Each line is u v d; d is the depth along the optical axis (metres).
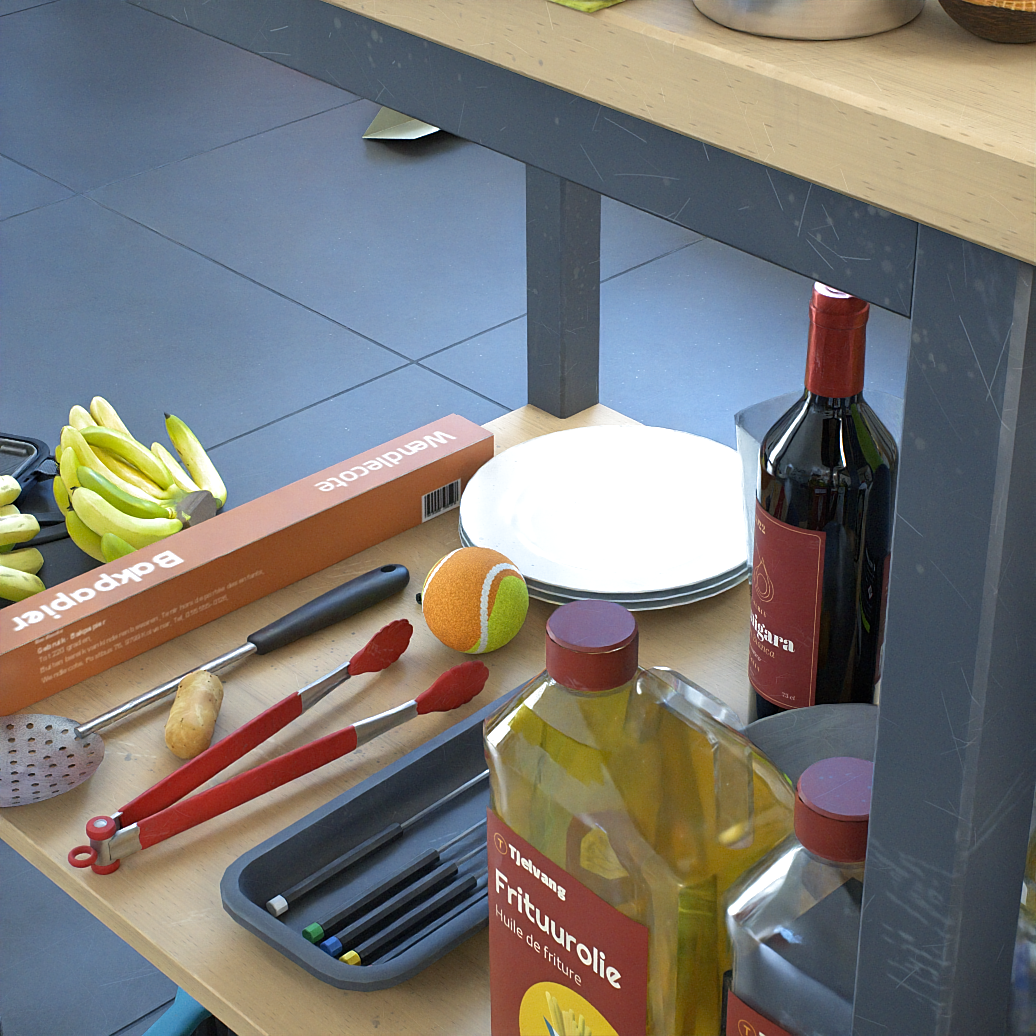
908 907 0.790
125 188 2.858
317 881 1.276
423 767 1.339
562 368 1.713
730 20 0.682
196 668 1.449
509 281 2.627
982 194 0.619
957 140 0.619
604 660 1.015
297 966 1.235
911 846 0.778
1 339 2.519
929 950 0.790
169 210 2.801
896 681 0.755
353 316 2.557
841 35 0.674
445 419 1.643
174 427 2.223
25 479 2.222
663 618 1.509
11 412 2.381
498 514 1.569
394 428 2.344
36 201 2.828
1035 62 0.660
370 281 2.631
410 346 2.495
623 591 1.479
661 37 0.685
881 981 0.815
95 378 2.442
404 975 1.190
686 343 2.494
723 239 0.747
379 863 1.301
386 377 2.436
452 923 1.217
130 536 2.080
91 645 1.450
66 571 2.127
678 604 1.489
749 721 1.414
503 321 2.543
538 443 1.641
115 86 3.148
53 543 2.167
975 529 0.706
